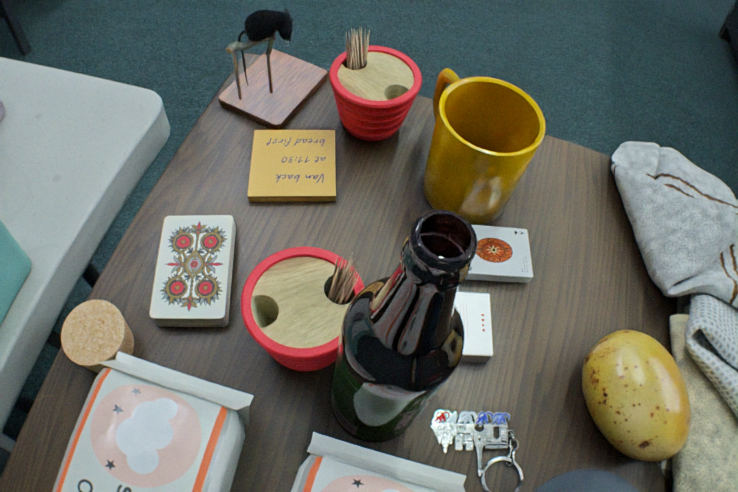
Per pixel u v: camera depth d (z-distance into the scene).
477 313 0.379
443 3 1.842
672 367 0.322
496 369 0.374
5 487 0.293
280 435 0.339
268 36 0.430
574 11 1.918
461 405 0.359
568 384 0.371
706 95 1.748
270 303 0.336
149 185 1.327
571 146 0.494
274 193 0.427
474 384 0.367
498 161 0.358
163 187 0.432
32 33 1.641
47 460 0.309
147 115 0.486
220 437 0.285
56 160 0.451
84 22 1.676
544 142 0.493
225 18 1.707
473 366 0.374
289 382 0.358
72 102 0.491
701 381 0.349
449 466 0.336
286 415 0.346
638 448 0.308
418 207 0.441
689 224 0.394
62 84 0.504
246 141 0.464
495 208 0.418
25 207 0.422
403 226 0.431
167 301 0.363
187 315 0.359
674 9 2.063
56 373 0.342
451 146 0.368
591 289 0.414
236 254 0.405
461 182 0.389
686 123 1.643
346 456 0.301
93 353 0.324
